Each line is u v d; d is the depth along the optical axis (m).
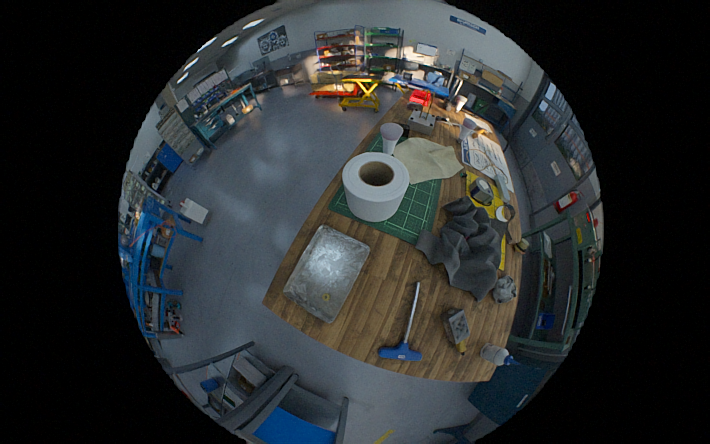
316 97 2.512
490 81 1.374
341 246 0.343
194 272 1.088
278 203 1.403
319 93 2.373
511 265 0.305
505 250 0.325
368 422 0.567
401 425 0.519
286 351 0.873
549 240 0.720
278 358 0.838
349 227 0.363
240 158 1.792
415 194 0.395
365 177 0.348
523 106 1.168
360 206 0.302
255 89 3.611
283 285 0.309
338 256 0.334
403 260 0.329
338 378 0.794
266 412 0.279
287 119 2.167
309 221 0.371
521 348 0.624
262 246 1.226
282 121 2.152
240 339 0.868
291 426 0.266
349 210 0.378
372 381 0.781
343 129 1.884
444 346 0.245
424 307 0.286
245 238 1.259
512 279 0.265
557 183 0.783
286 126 2.046
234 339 0.858
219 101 1.499
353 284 0.308
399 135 0.331
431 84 1.211
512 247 0.327
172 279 1.003
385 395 0.714
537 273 0.923
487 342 0.230
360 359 0.245
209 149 2.169
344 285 0.309
